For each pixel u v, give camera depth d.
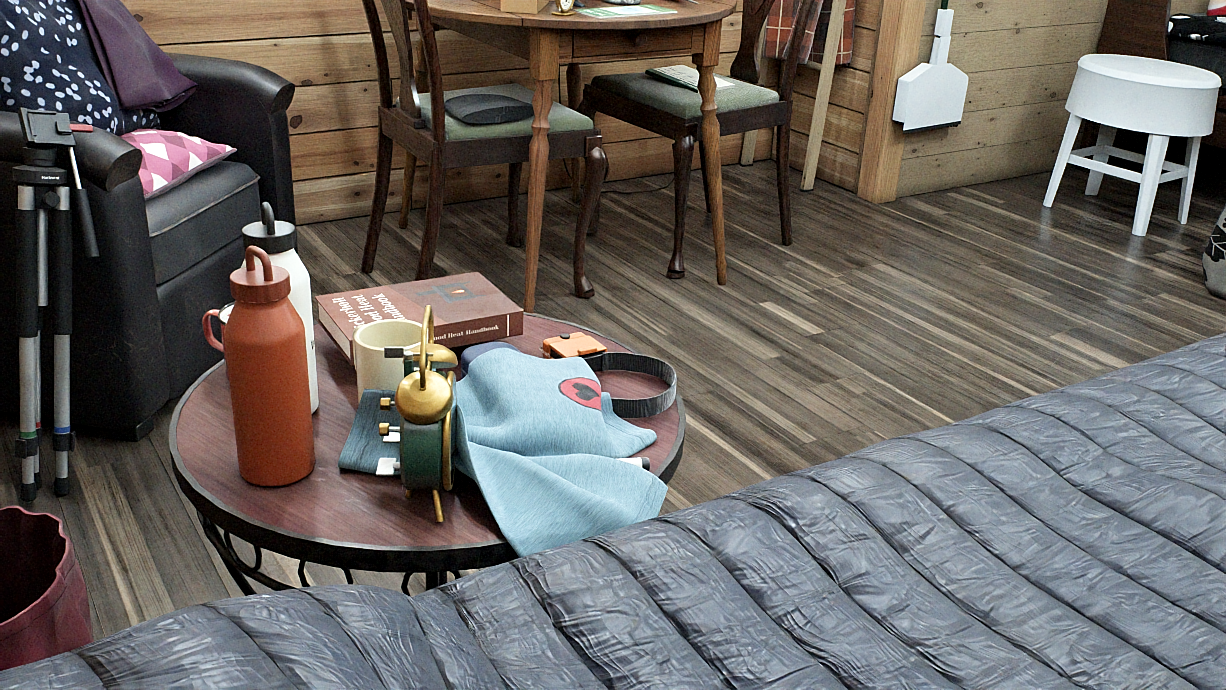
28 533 1.447
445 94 2.970
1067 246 3.584
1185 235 3.736
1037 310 3.092
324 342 1.413
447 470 1.029
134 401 2.183
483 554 1.041
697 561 0.846
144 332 2.161
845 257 3.404
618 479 1.134
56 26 2.233
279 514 1.070
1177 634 0.817
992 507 0.946
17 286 1.948
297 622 0.620
